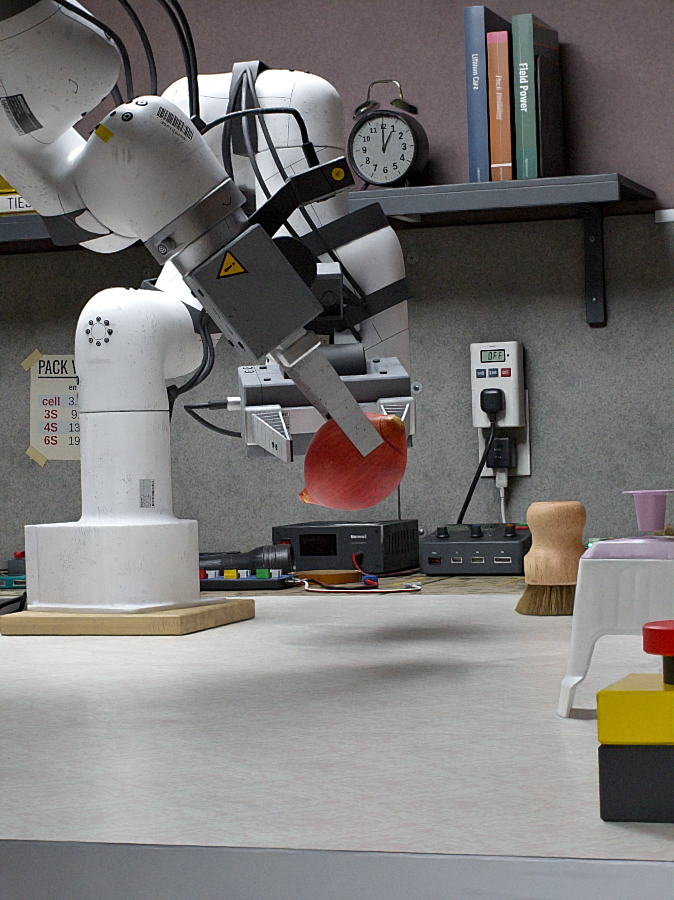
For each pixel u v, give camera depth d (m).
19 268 3.168
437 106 2.970
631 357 2.880
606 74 2.894
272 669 1.558
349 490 1.572
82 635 1.883
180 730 1.243
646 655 1.572
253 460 3.055
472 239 2.948
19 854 0.912
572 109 2.910
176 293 2.025
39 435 3.161
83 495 1.944
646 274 2.872
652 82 2.874
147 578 1.902
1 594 2.659
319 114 1.855
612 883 0.831
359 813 0.949
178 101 1.888
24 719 1.316
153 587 1.904
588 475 2.901
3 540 3.183
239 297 1.516
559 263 2.909
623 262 2.881
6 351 3.177
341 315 1.787
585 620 1.250
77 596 1.913
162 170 1.529
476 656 1.603
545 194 2.688
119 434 1.919
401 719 1.260
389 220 2.995
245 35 3.059
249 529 3.058
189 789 1.030
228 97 1.878
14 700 1.417
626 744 0.907
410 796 0.990
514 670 1.501
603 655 1.581
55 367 3.151
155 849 0.892
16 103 1.516
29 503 3.169
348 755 1.124
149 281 2.049
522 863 0.842
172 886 0.890
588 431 2.900
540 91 2.763
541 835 0.884
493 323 2.940
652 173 2.876
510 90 2.763
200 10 3.080
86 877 0.903
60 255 3.147
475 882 0.849
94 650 1.746
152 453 1.929
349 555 2.796
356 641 1.751
